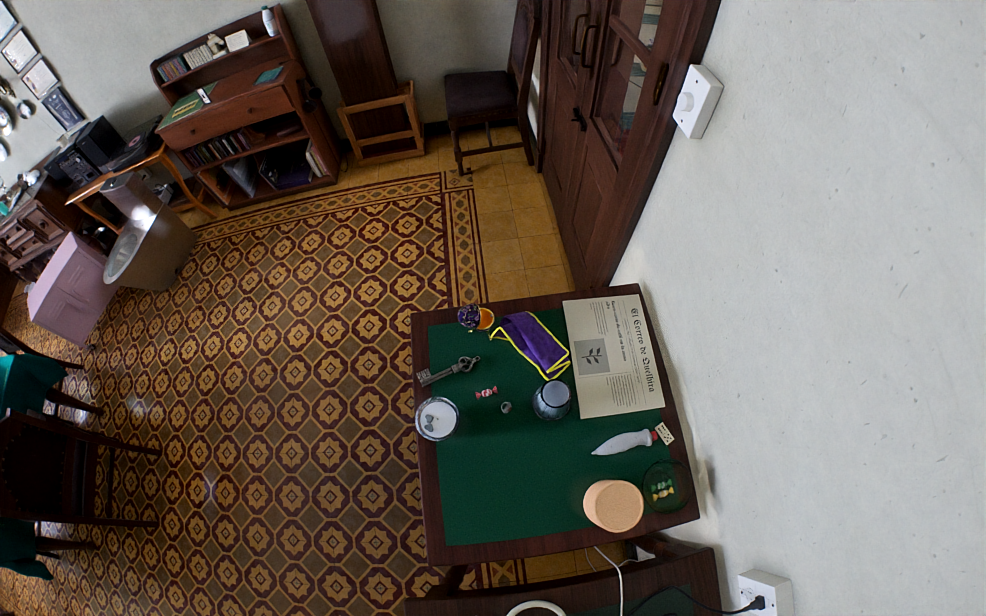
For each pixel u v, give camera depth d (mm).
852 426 302
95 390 1580
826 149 301
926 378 202
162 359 1662
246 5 1270
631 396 769
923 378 206
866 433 279
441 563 641
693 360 704
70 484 842
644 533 642
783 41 307
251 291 1825
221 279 1882
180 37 1275
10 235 1391
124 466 1368
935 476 174
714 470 629
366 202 2052
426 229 1927
